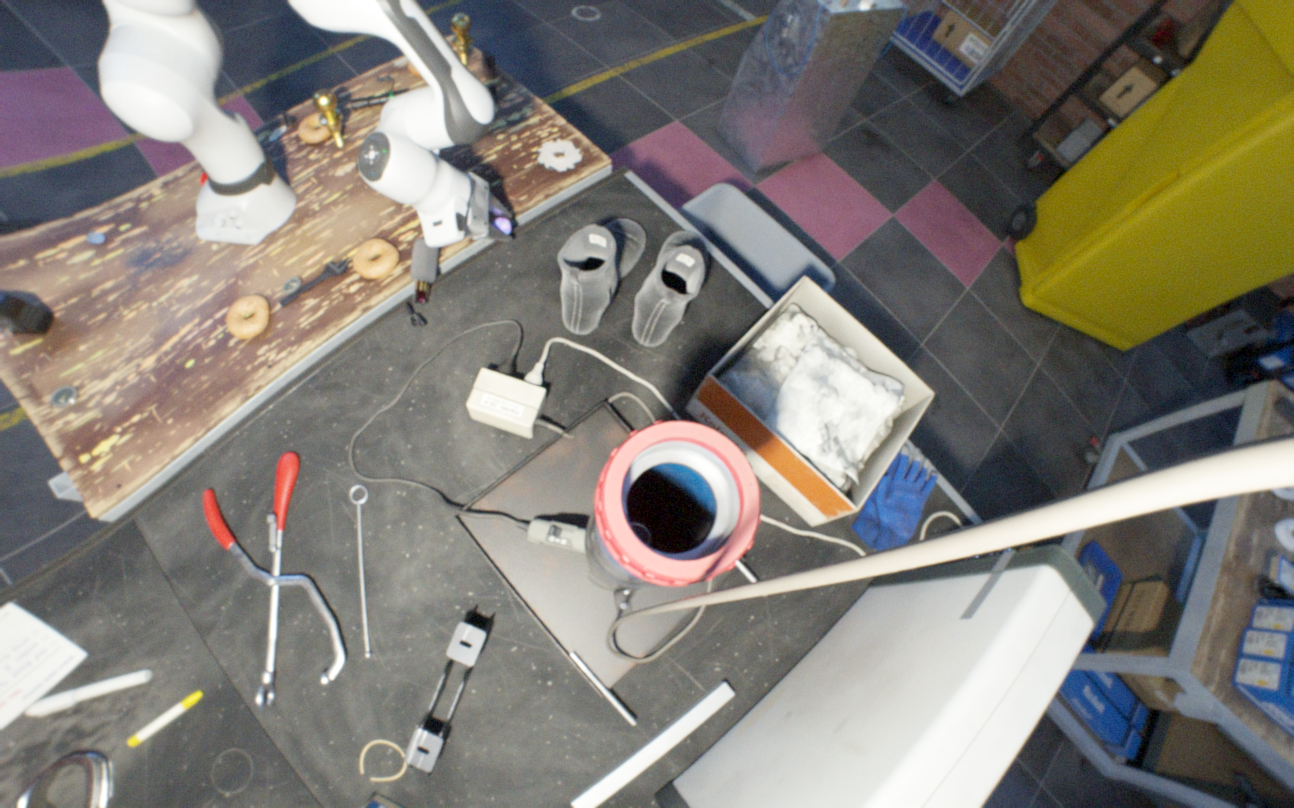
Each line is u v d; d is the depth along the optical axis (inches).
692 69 98.44
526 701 30.03
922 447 77.55
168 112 23.48
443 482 33.55
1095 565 68.01
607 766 29.52
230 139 28.82
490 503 33.09
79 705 24.55
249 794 24.76
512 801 27.77
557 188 42.77
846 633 31.89
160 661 26.01
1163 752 57.66
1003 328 90.08
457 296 38.18
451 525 32.75
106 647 25.64
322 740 26.71
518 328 37.33
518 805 27.75
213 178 31.10
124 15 23.04
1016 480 79.16
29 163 65.85
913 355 83.22
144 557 27.68
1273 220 62.55
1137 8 93.92
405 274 37.58
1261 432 52.22
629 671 31.77
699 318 41.31
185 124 24.49
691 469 19.48
